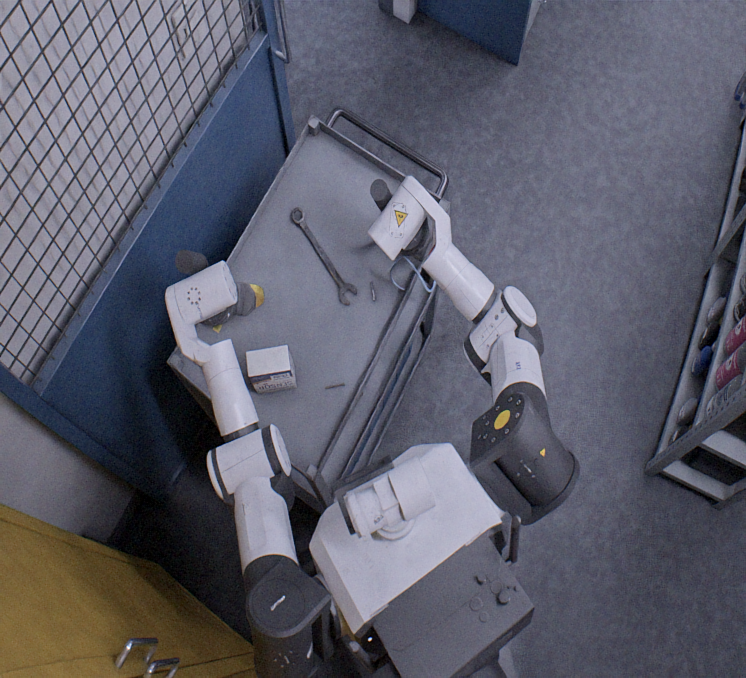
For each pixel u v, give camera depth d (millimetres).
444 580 849
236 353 1520
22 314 1271
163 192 1517
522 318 1227
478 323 1283
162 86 1537
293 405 1462
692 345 2225
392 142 1795
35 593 849
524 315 1228
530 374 1106
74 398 1402
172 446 1979
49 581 943
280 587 859
